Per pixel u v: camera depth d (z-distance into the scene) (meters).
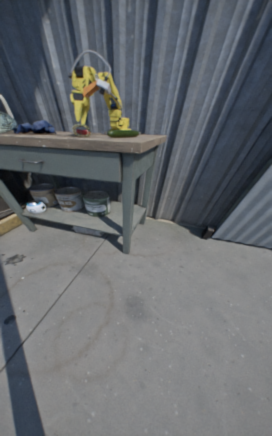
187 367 0.551
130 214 0.713
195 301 0.761
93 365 0.550
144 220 1.297
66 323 0.665
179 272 0.911
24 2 0.656
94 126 0.946
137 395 0.491
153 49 0.634
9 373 0.529
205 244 1.134
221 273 0.910
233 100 0.677
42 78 0.850
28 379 0.517
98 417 0.453
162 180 1.111
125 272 0.903
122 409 0.466
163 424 0.444
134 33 0.631
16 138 0.544
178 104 0.762
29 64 0.815
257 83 0.636
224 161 0.896
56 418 0.450
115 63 0.699
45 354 0.574
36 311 0.706
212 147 0.838
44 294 0.777
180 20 0.575
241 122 0.743
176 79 0.698
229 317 0.699
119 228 0.934
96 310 0.714
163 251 1.062
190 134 0.844
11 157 0.640
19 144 0.560
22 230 1.240
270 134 0.745
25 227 1.277
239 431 0.436
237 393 0.499
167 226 1.331
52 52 0.742
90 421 0.446
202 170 0.952
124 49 0.672
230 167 0.896
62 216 1.043
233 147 0.830
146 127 0.859
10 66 0.850
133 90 0.772
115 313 0.705
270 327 0.667
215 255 1.038
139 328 0.654
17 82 0.902
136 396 0.489
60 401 0.477
